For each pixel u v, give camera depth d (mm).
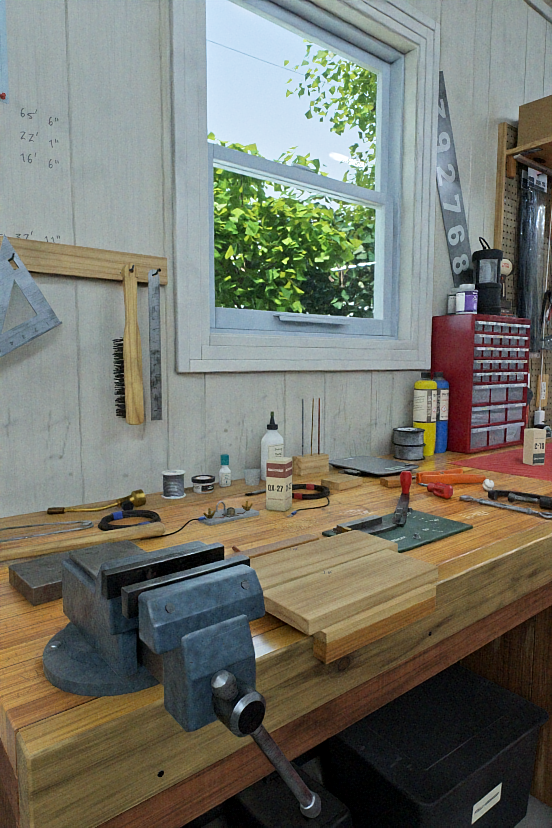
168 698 421
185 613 406
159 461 1271
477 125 1958
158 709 491
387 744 1314
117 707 482
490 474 1476
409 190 1778
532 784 1529
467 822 1266
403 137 1783
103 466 1187
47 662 529
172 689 414
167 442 1284
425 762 1253
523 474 1473
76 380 1136
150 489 1262
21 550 824
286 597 635
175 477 1208
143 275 1188
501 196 2047
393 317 1844
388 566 732
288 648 586
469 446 1790
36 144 1052
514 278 2152
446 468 1557
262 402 1447
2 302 995
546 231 2284
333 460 1581
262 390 1444
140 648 481
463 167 1925
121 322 1187
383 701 726
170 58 1204
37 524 978
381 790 1256
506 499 1209
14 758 459
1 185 1020
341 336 1682
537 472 1500
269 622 639
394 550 820
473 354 1760
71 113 1088
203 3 1239
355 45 1686
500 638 1580
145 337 1224
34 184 1055
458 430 1814
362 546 810
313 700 617
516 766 1380
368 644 670
